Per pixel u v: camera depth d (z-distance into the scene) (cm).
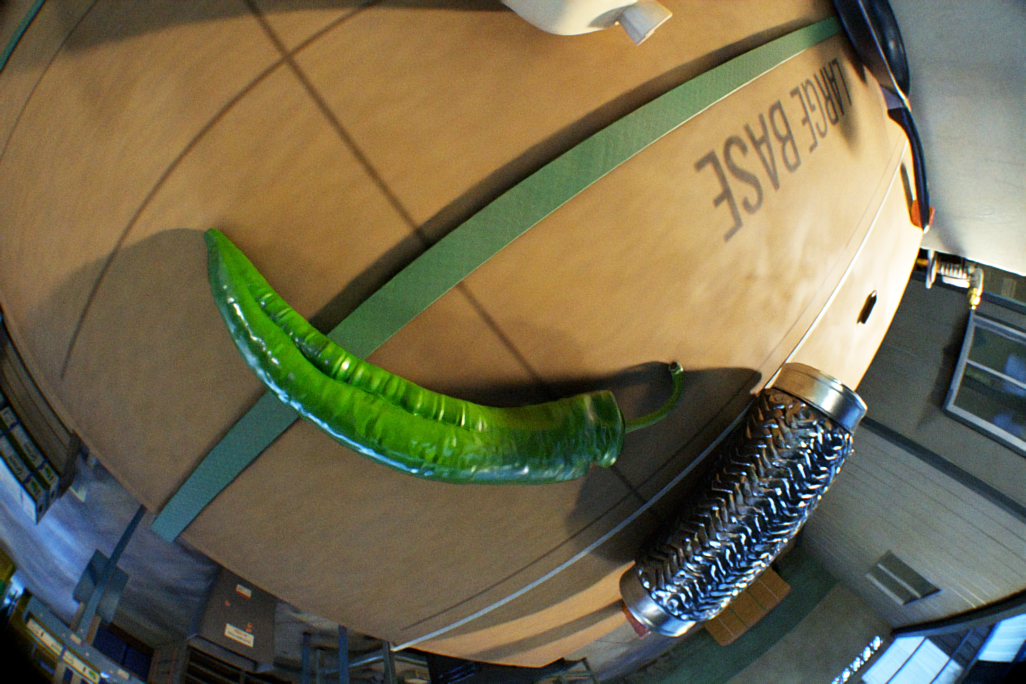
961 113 17.8
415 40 9.3
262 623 77.9
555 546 18.1
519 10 8.2
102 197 6.3
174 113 6.9
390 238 11.1
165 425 9.4
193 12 5.6
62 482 39.7
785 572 324.4
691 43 12.3
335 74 8.8
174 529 10.0
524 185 11.8
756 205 16.0
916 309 138.8
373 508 13.6
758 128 14.8
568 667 216.7
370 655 105.3
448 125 10.6
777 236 17.2
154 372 8.8
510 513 16.1
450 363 12.9
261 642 68.7
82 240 6.1
